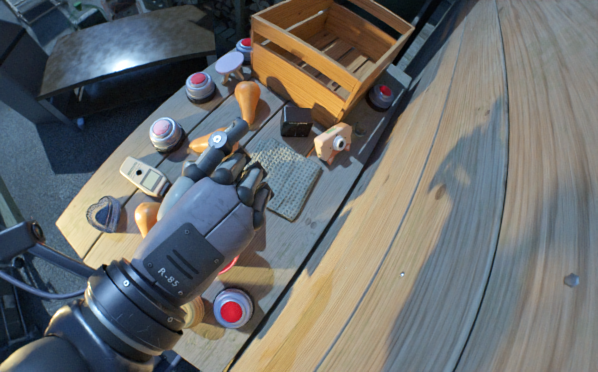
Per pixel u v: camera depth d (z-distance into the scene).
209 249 0.117
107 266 0.097
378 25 1.123
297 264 0.465
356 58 0.697
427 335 0.095
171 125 0.457
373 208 0.325
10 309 0.661
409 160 0.305
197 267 0.114
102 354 0.068
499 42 0.203
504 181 0.110
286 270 0.457
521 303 0.060
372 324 0.144
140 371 0.078
